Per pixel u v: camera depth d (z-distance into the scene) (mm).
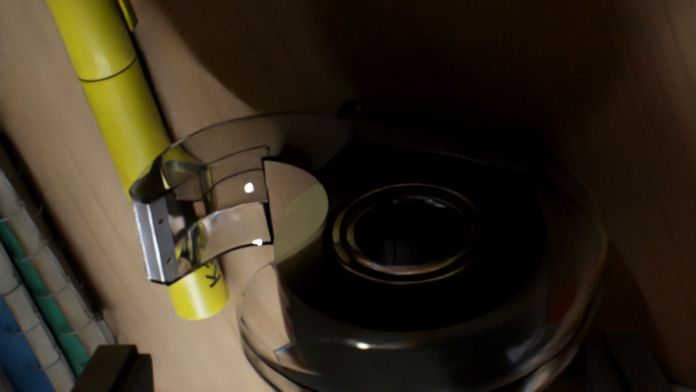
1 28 383
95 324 424
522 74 331
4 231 400
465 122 345
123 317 436
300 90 358
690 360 363
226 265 405
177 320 428
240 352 426
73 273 431
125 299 431
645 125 327
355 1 336
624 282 356
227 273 407
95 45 355
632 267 352
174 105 376
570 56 323
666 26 309
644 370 195
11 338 410
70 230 421
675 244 343
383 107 352
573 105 331
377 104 352
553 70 327
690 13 305
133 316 434
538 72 329
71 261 429
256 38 353
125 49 360
